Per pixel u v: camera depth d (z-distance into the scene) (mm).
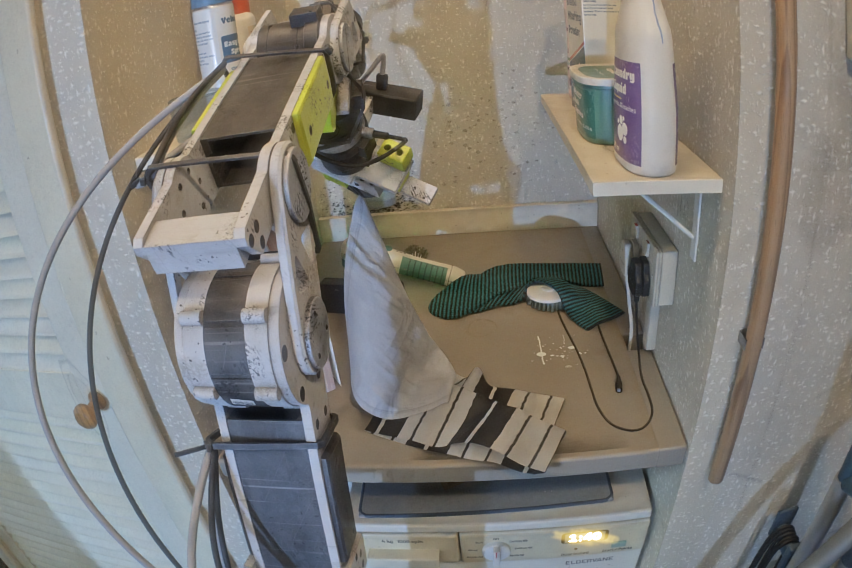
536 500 900
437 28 1181
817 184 522
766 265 543
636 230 838
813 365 630
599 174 599
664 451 712
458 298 1101
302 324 311
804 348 619
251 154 295
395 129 1294
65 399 742
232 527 849
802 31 450
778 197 505
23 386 744
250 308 293
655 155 564
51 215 577
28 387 743
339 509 356
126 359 676
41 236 612
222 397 311
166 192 288
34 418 783
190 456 775
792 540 673
